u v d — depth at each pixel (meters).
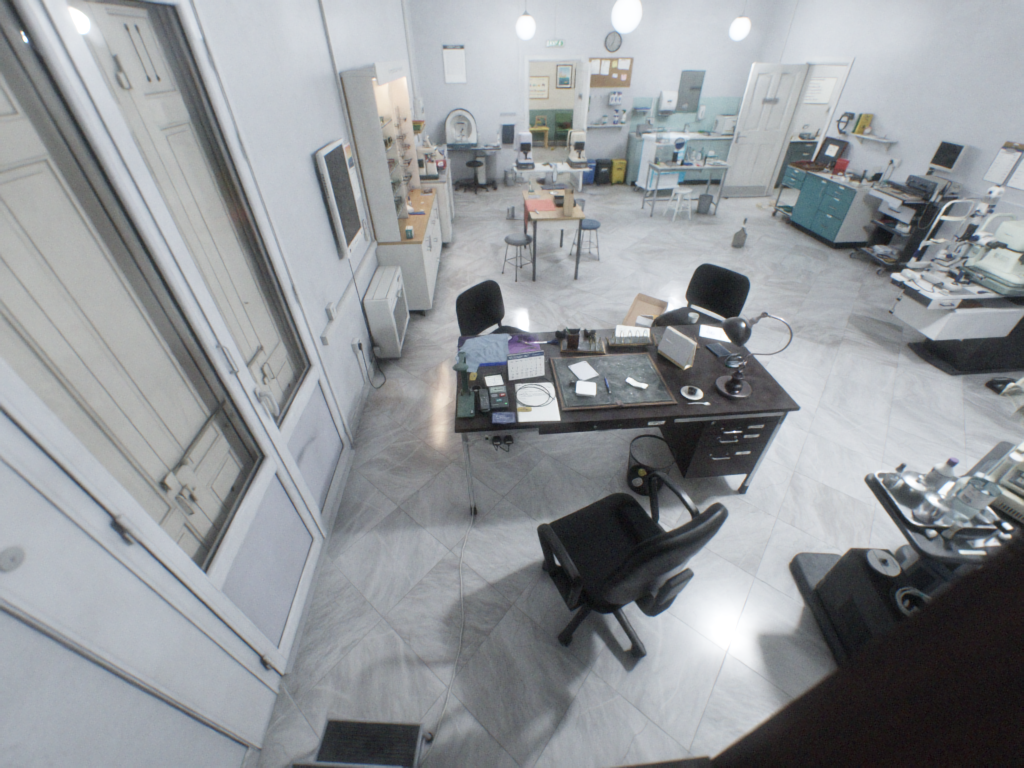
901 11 5.095
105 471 1.053
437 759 1.624
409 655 1.911
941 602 0.383
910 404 3.245
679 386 2.254
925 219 4.705
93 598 1.004
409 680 1.833
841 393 3.354
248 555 1.666
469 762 1.617
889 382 3.462
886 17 5.291
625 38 7.423
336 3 3.130
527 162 6.250
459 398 2.160
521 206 7.407
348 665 1.879
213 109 1.598
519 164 6.256
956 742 0.374
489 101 7.846
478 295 3.068
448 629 1.997
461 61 7.429
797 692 1.787
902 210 4.817
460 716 1.732
